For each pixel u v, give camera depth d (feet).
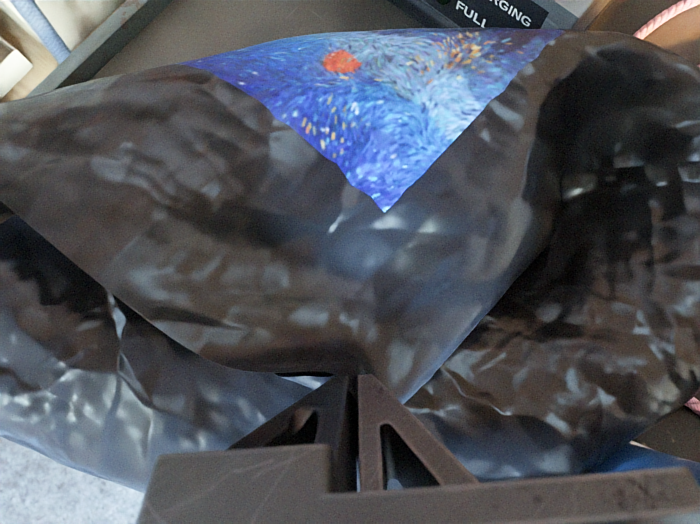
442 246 0.520
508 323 0.572
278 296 0.490
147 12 0.762
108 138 0.473
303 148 0.494
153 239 0.456
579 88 0.549
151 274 0.450
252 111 0.493
